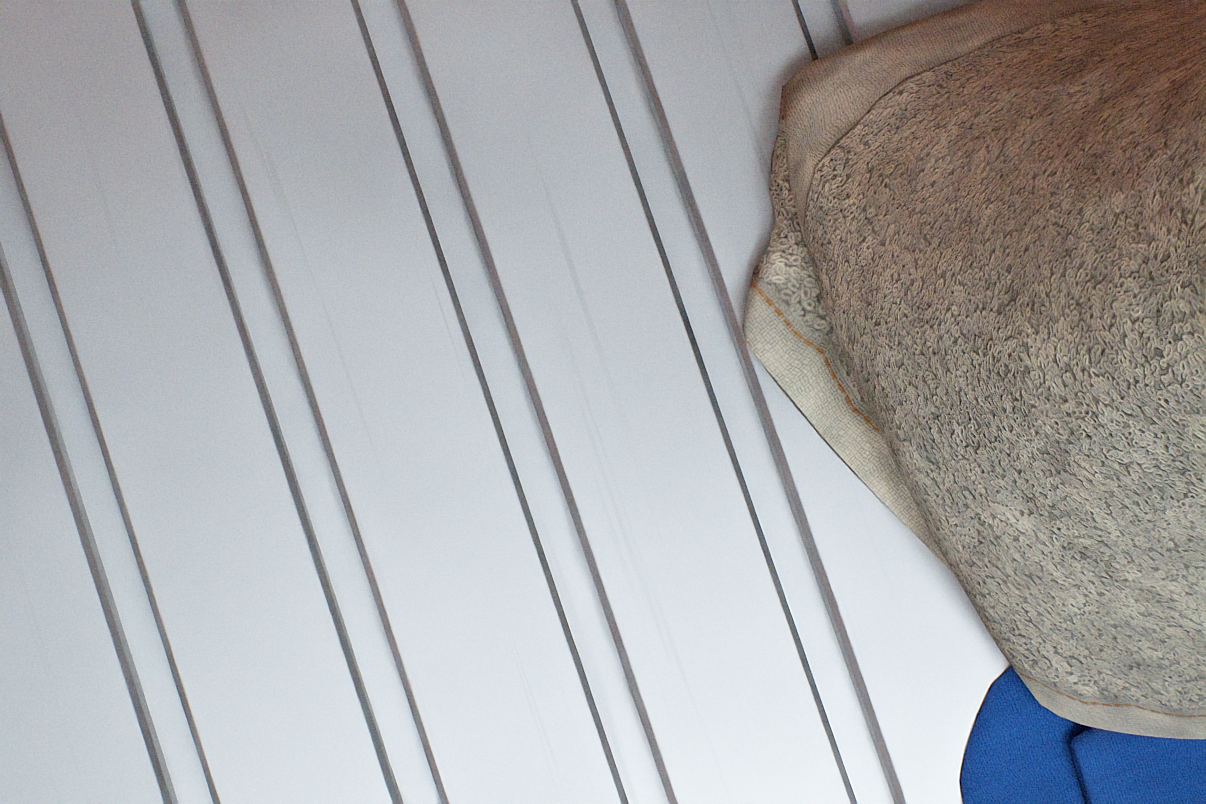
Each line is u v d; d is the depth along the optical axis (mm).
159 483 637
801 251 630
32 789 628
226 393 640
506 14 651
